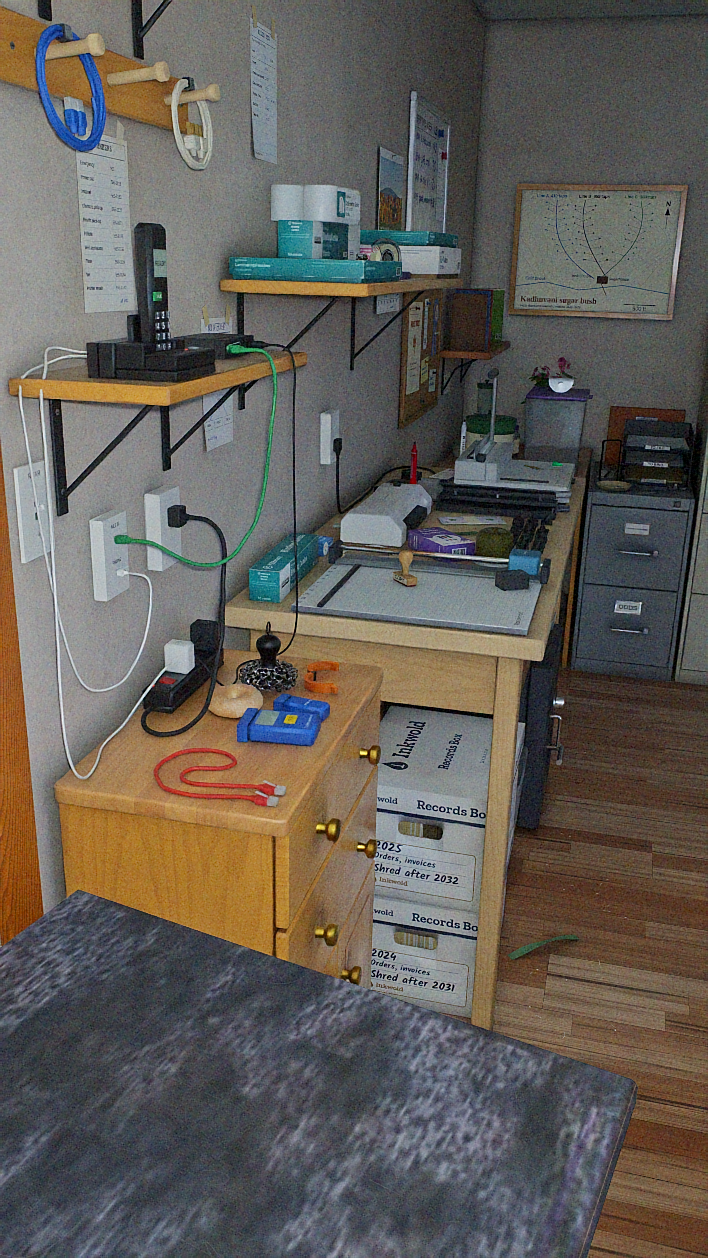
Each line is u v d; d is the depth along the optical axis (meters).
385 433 3.107
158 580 1.642
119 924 1.063
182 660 1.600
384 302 2.872
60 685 1.269
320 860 1.468
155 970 0.996
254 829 1.280
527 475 2.860
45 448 1.188
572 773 3.256
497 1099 0.854
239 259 1.745
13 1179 0.768
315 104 2.146
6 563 1.192
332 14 2.192
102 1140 0.804
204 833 1.316
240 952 1.025
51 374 1.228
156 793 1.325
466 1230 0.737
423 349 3.476
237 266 1.750
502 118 4.146
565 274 4.267
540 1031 2.157
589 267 4.236
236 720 1.540
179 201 1.571
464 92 3.774
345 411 2.635
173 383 1.173
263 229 1.930
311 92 2.114
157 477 1.599
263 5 1.814
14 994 0.959
